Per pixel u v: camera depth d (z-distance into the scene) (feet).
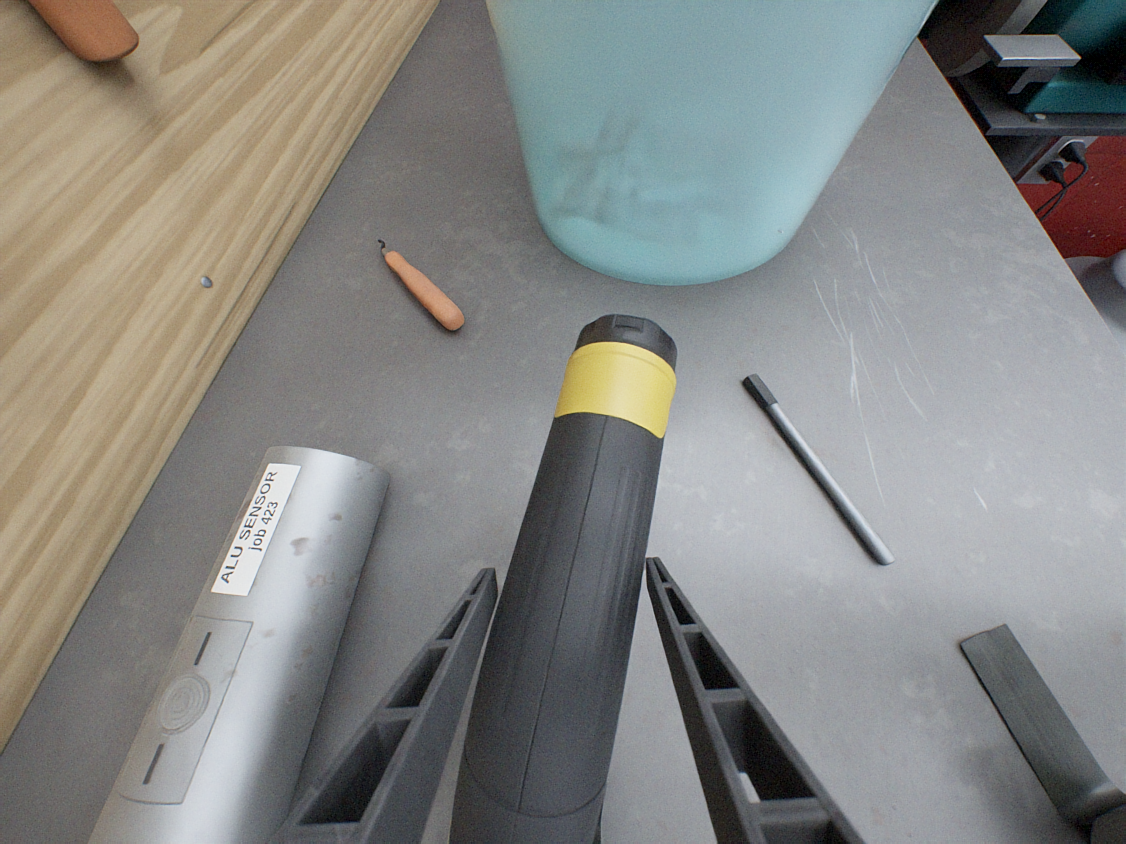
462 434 0.825
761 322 0.909
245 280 0.991
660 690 0.606
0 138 0.578
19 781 0.598
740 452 0.771
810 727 0.574
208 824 0.431
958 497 0.707
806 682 0.598
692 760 0.565
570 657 0.266
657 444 0.362
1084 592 0.628
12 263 0.600
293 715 0.516
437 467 0.795
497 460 0.794
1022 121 1.663
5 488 0.607
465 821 0.268
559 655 0.266
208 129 0.877
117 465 0.750
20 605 0.629
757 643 0.625
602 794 0.285
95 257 0.699
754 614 0.644
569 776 0.254
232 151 0.935
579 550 0.295
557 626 0.274
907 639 0.615
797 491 0.730
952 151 1.149
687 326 0.916
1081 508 0.685
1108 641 0.596
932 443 0.755
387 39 1.502
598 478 0.319
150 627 0.690
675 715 0.590
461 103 1.438
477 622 0.287
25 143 0.604
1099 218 2.974
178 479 0.818
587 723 0.262
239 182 0.958
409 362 0.918
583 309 0.958
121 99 0.719
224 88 0.906
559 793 0.251
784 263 0.987
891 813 0.526
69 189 0.658
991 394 0.793
